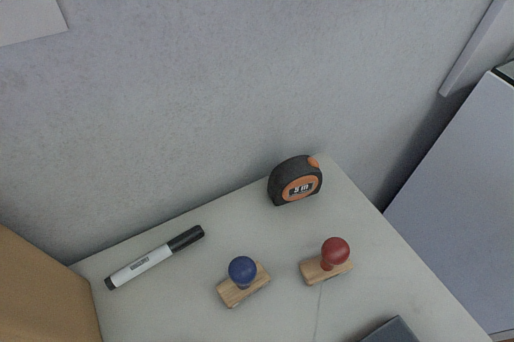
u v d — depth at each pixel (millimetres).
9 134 244
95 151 299
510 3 424
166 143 338
